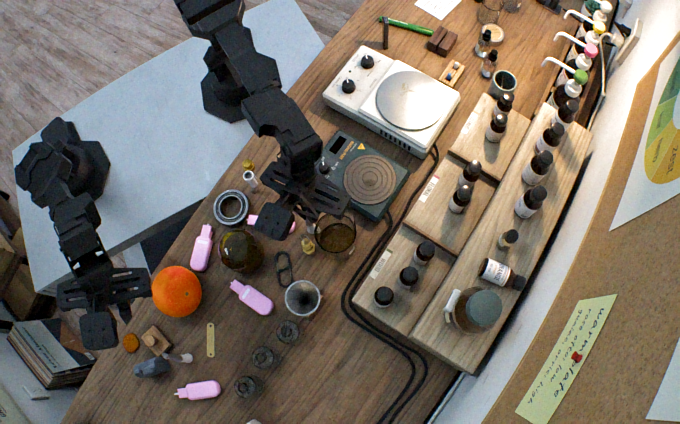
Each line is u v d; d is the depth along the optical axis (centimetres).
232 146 106.4
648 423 18.9
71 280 59.1
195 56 115.6
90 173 105.9
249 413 80.7
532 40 98.0
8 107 223.8
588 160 78.5
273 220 67.0
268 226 67.0
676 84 40.3
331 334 83.8
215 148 106.7
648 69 59.5
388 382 80.2
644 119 49.3
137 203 104.8
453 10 102.2
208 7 67.0
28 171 68.6
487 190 83.5
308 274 87.4
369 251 87.5
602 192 55.6
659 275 28.0
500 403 47.7
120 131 111.4
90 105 115.4
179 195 104.2
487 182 83.9
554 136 68.0
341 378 81.2
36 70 228.9
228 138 107.1
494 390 56.9
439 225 82.6
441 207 83.5
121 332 87.3
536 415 35.8
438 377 79.4
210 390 80.6
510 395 46.3
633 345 26.5
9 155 212.7
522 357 54.6
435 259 80.9
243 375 82.9
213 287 88.4
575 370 34.0
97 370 85.3
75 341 175.1
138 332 87.1
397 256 81.7
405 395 79.1
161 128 110.1
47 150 69.8
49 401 137.2
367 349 82.3
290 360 83.0
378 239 88.0
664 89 44.5
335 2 216.0
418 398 78.7
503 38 96.3
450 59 98.1
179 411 81.7
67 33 234.3
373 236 88.3
